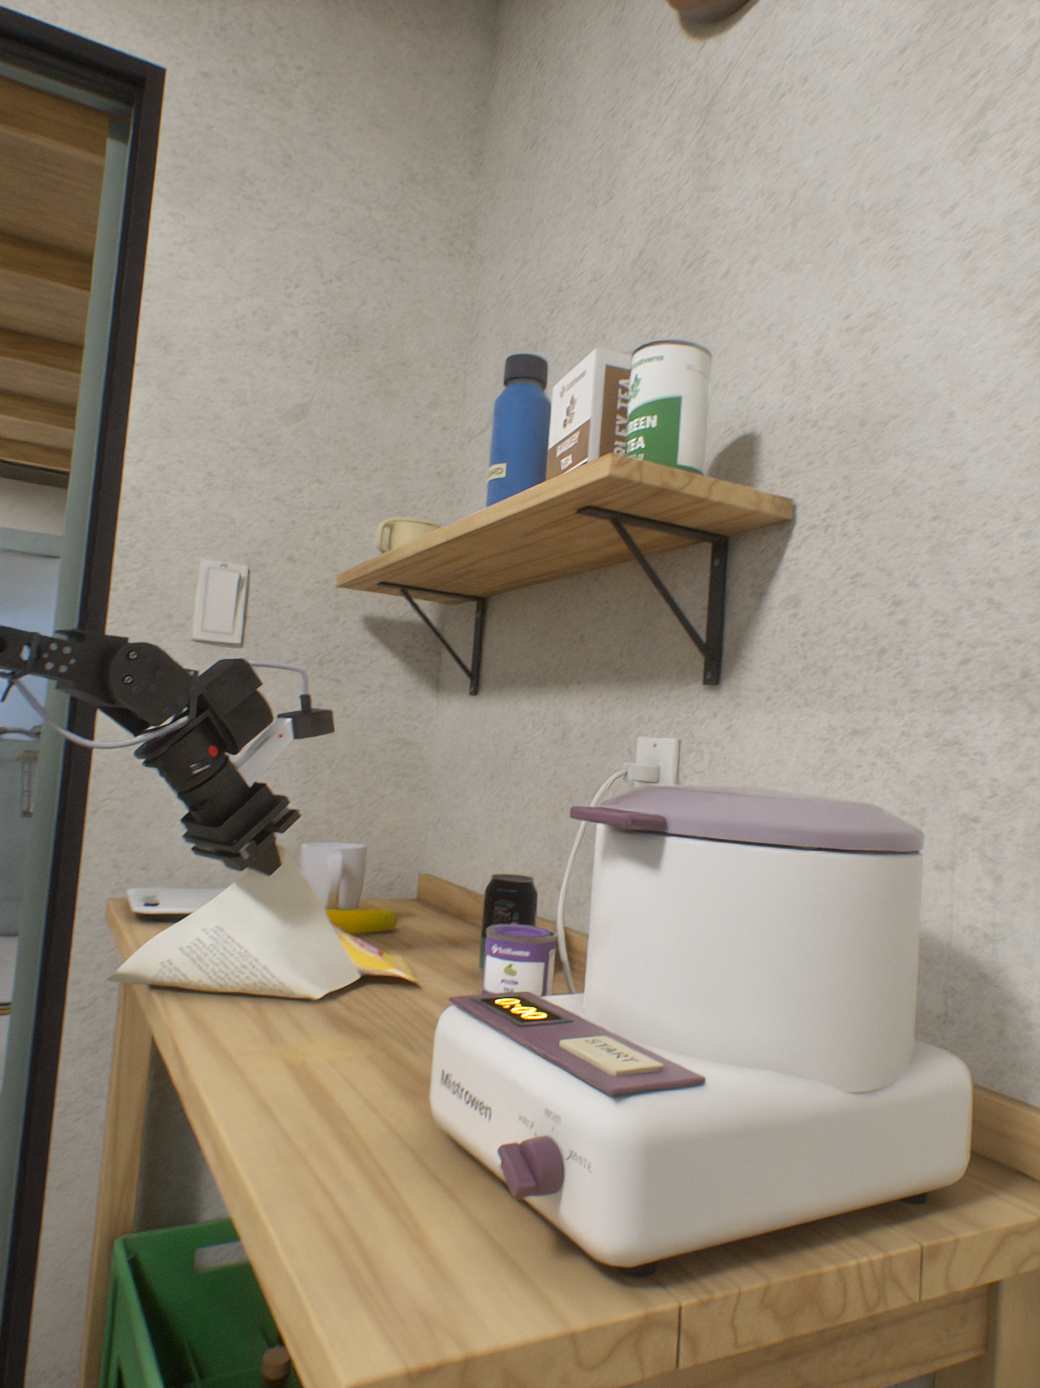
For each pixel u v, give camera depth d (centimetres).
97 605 134.8
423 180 159.4
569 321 130.5
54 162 282.8
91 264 339.9
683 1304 43.1
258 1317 131.8
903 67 81.5
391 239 156.5
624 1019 54.2
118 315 138.9
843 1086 50.4
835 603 82.2
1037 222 68.7
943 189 76.4
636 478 79.2
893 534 77.4
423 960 108.1
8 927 474.8
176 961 86.6
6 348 407.6
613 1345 41.2
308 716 93.8
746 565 93.0
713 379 100.6
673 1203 44.1
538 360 112.5
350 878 121.7
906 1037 53.7
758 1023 50.2
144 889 129.9
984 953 66.6
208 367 142.5
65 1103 131.5
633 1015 53.7
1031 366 67.9
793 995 50.2
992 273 71.6
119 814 135.5
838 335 85.1
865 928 51.3
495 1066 52.1
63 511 623.5
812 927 50.5
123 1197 125.0
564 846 117.8
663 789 57.3
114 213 148.4
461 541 106.8
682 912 52.2
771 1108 47.6
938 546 73.4
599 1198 43.4
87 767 133.7
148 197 139.1
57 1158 130.9
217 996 86.7
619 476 78.4
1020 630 66.6
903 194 80.1
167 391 139.8
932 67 78.7
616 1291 43.4
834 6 89.9
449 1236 47.2
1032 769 64.8
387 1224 47.9
